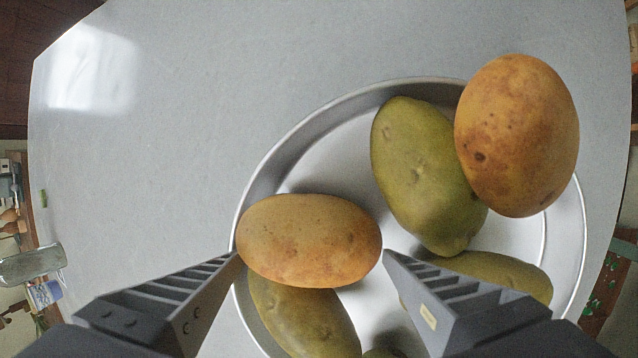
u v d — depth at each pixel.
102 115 0.237
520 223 0.141
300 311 0.125
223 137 0.190
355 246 0.114
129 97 0.218
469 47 0.137
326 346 0.115
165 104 0.203
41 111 0.323
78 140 0.263
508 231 0.144
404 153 0.111
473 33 0.134
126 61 0.216
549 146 0.053
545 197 0.067
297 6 0.163
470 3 0.130
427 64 0.148
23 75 0.618
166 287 0.075
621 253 0.390
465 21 0.134
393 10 0.147
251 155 0.186
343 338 0.122
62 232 0.327
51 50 0.297
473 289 0.077
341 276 0.112
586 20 0.099
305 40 0.165
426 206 0.112
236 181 0.191
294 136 0.129
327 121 0.144
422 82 0.107
